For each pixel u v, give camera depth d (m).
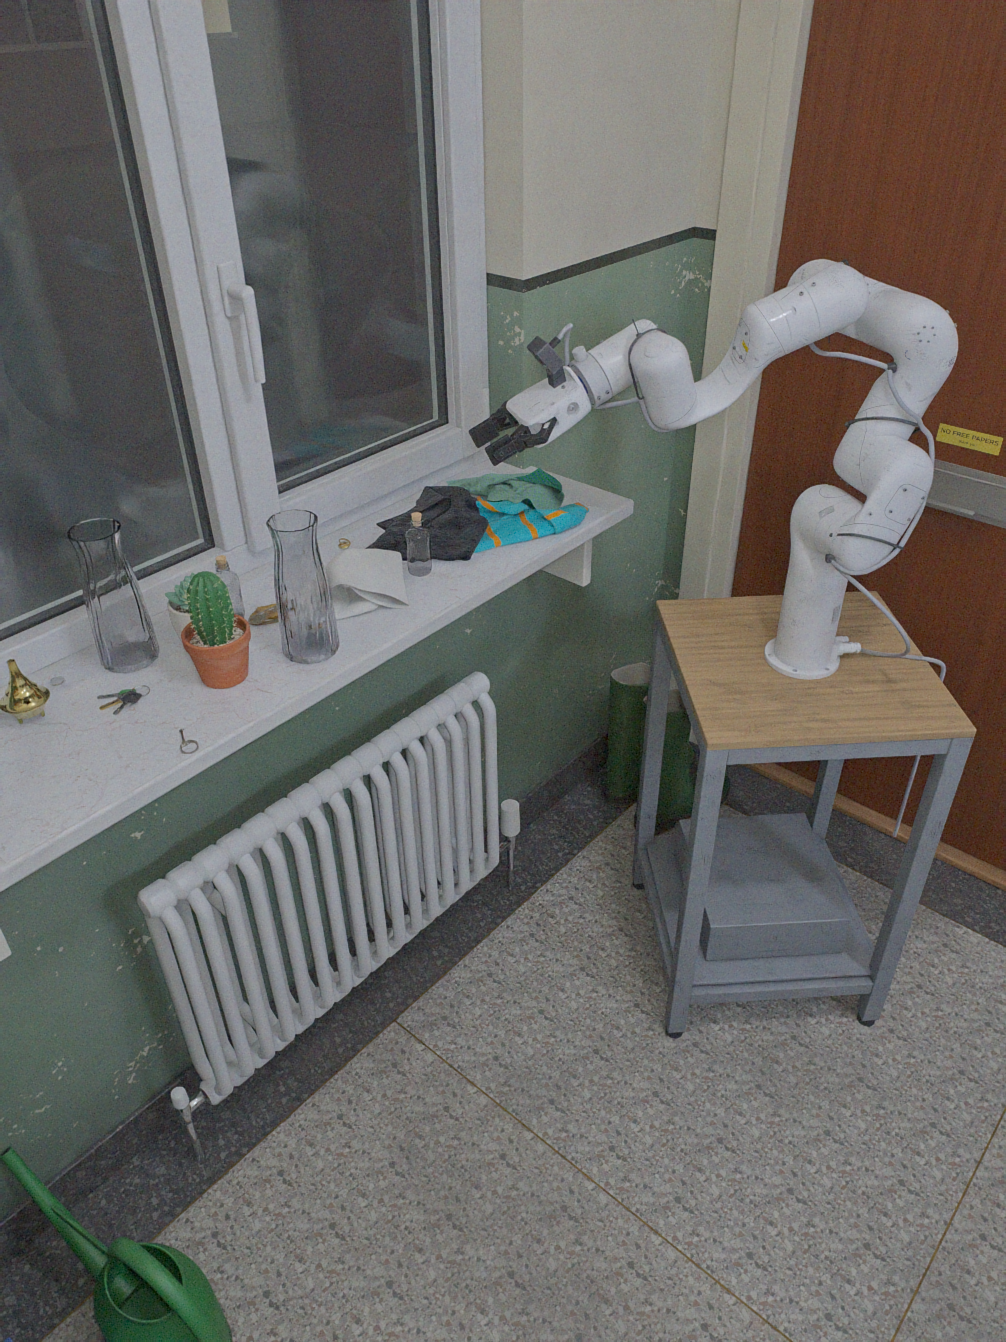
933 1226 1.674
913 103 1.722
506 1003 2.046
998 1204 1.702
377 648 1.421
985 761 2.198
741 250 1.992
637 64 1.732
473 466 1.936
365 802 1.672
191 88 1.220
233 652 1.304
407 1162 1.776
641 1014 2.020
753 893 1.952
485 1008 2.037
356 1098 1.878
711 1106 1.855
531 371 1.827
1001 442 1.875
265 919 1.585
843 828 2.448
